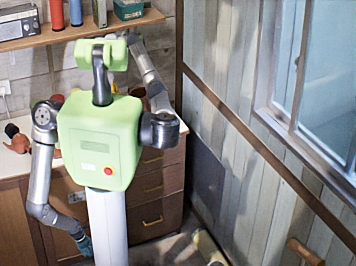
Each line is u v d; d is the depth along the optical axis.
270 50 1.755
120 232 1.593
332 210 1.366
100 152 1.436
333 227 1.357
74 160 1.480
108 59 1.406
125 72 2.499
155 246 2.409
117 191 1.490
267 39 1.730
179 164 2.256
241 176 1.998
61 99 2.274
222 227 2.258
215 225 2.344
